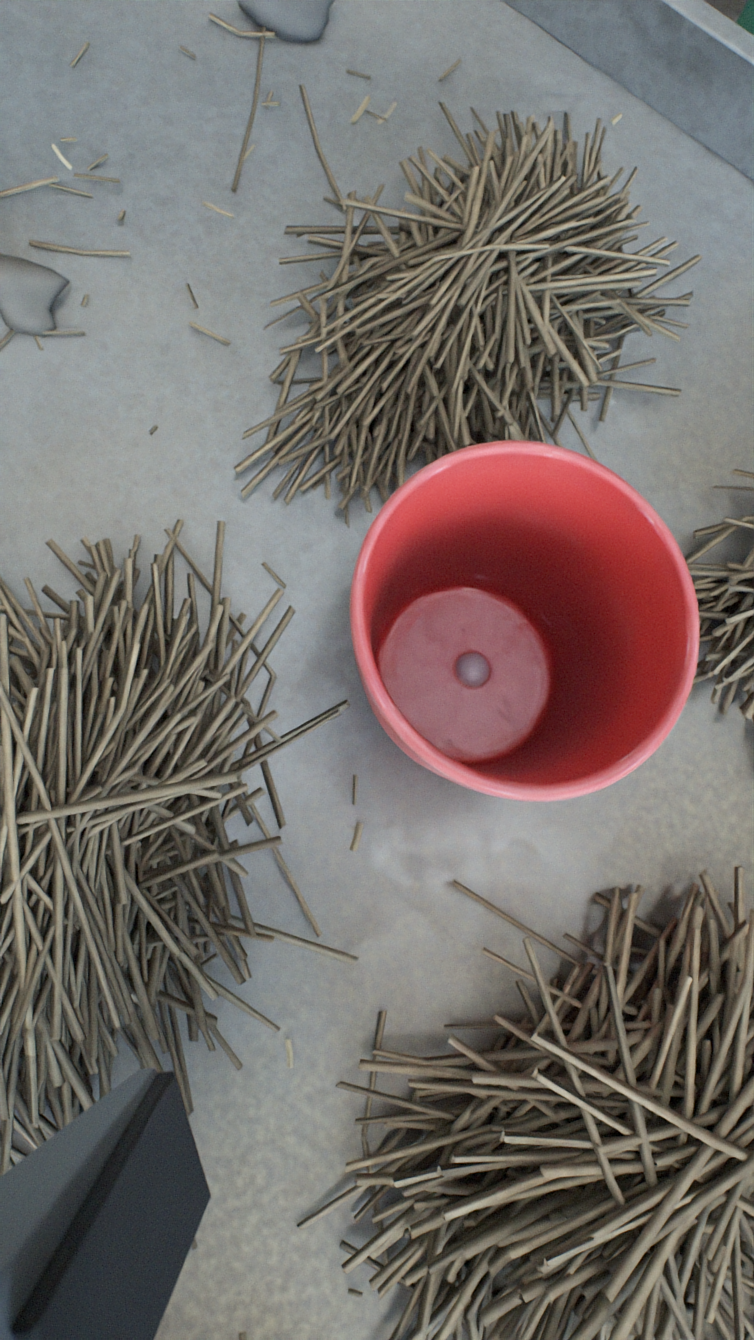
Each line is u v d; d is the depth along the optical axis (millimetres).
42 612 305
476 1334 270
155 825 274
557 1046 259
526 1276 247
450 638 330
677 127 417
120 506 339
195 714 286
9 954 254
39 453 342
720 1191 246
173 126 388
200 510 342
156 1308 72
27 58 389
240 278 371
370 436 343
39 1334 58
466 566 322
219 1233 279
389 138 398
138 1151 74
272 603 305
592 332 363
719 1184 247
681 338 386
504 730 324
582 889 319
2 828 252
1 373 349
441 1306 266
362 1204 285
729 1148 249
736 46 373
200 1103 288
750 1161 248
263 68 401
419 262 329
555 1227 246
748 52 373
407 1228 268
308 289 349
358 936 307
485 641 331
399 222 353
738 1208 254
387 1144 287
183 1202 79
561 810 326
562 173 382
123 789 274
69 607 324
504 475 266
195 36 402
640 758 235
